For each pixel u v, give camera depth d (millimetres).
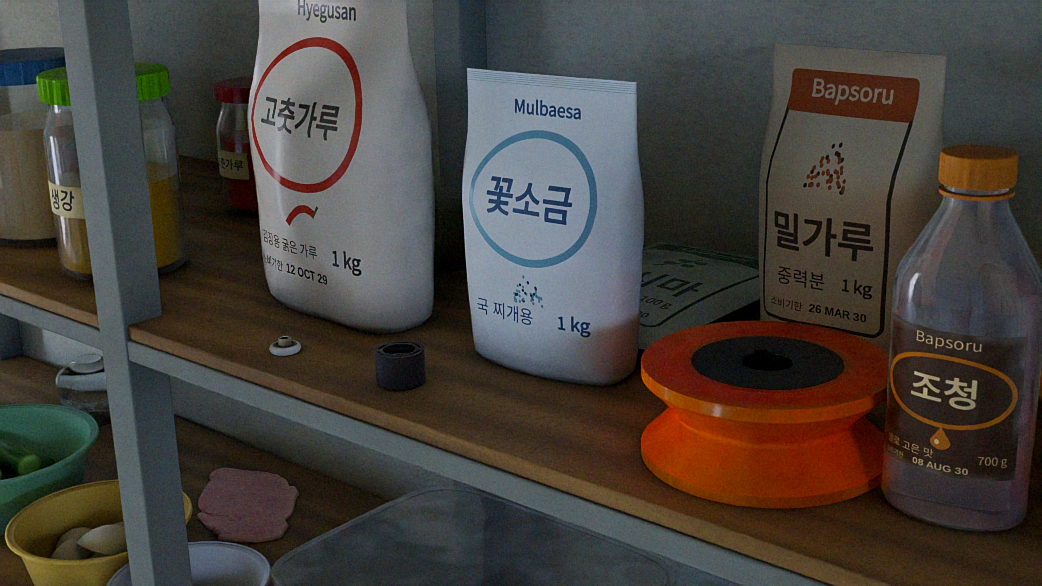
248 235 1356
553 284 930
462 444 866
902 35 1079
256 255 1286
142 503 1145
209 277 1221
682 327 1008
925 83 906
